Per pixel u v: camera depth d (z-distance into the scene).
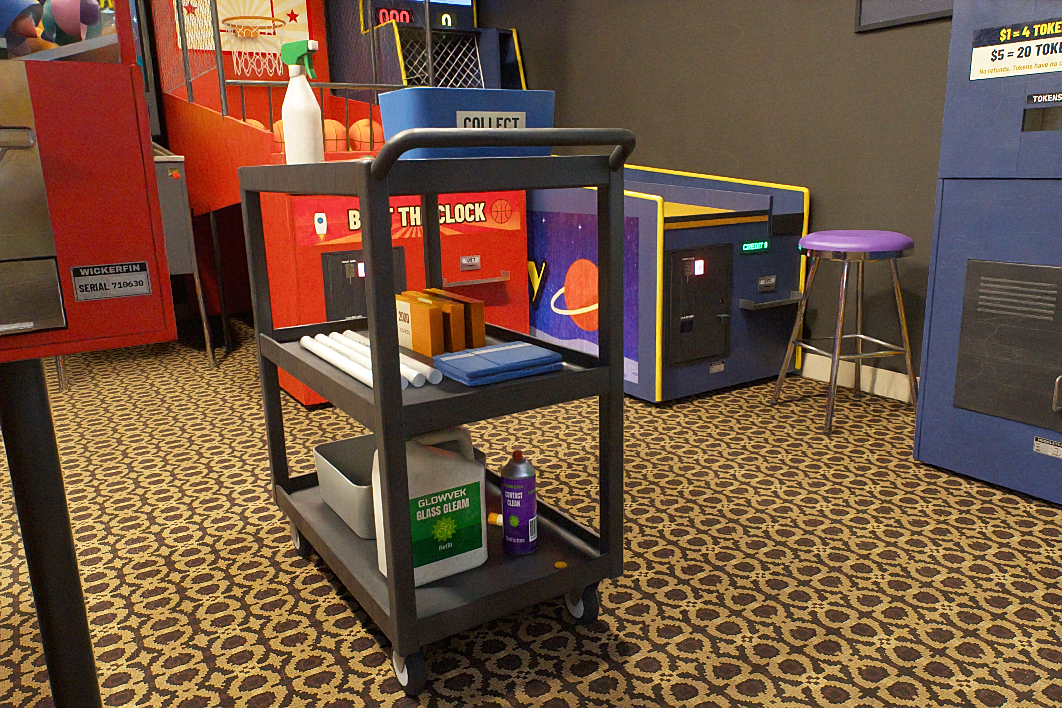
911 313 2.803
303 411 2.951
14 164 0.639
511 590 1.340
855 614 1.548
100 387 3.366
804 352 3.218
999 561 1.732
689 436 2.569
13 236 0.648
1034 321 1.943
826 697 1.313
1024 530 1.870
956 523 1.915
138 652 1.490
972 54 1.973
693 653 1.440
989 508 1.991
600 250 1.337
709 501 2.077
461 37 4.497
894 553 1.780
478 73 4.575
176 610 1.630
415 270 3.056
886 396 2.931
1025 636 1.463
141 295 0.706
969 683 1.338
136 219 0.693
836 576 1.689
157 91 4.592
